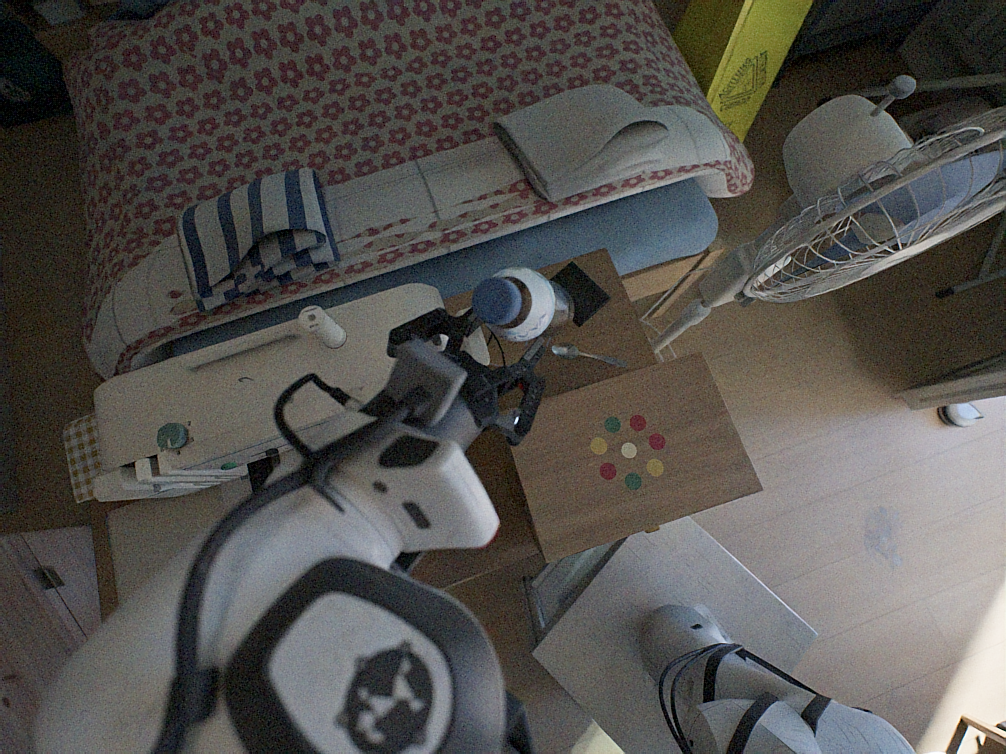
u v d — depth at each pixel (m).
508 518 0.653
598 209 1.020
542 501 0.515
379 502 0.213
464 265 0.987
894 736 0.446
